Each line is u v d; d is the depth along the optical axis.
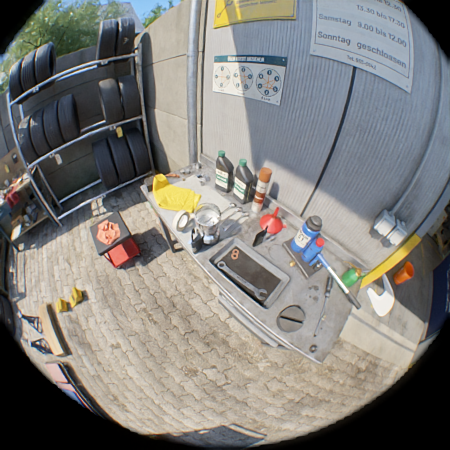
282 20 0.371
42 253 1.018
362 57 0.258
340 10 0.185
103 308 0.888
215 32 0.611
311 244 0.552
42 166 1.288
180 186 0.957
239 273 0.573
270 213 0.834
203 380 0.569
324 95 0.448
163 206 0.806
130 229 1.627
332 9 0.203
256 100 0.681
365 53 0.239
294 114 0.580
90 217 1.655
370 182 0.437
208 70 0.794
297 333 0.373
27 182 0.843
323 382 0.396
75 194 1.753
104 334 0.693
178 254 1.473
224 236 0.710
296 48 0.418
